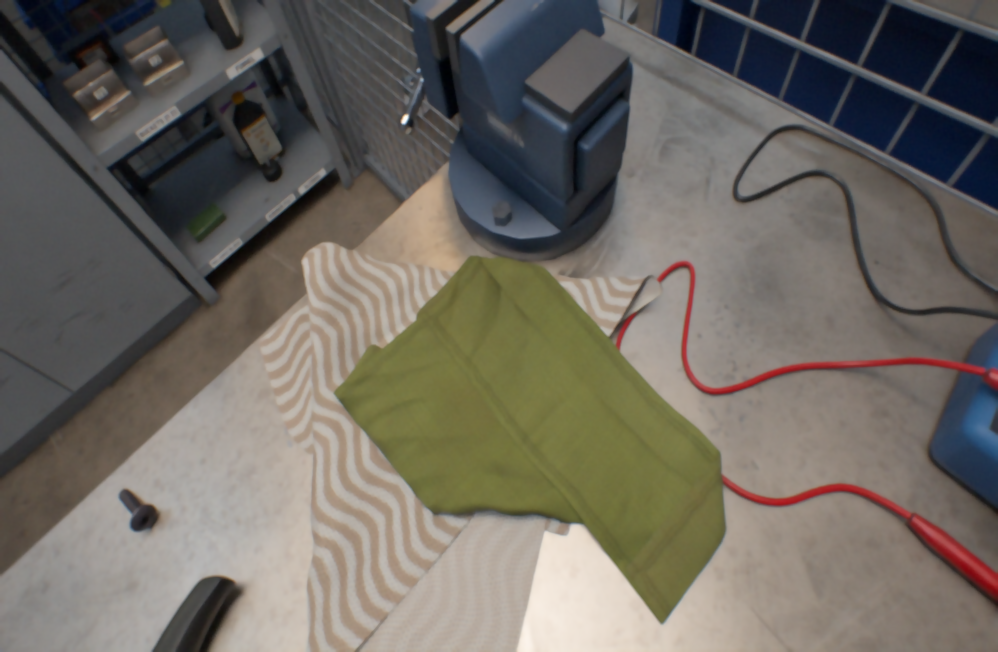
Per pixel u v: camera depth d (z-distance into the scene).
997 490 0.228
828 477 0.253
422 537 0.258
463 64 0.273
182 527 0.279
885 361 0.263
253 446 0.298
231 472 0.292
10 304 1.141
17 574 0.277
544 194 0.312
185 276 1.429
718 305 0.308
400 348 0.297
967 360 0.267
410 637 0.238
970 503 0.240
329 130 1.564
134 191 1.668
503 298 0.311
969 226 0.315
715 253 0.328
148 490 0.292
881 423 0.263
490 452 0.266
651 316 0.310
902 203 0.330
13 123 1.002
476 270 0.317
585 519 0.245
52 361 1.265
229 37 1.271
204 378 1.409
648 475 0.254
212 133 1.771
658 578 0.235
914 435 0.258
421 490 0.258
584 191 0.297
